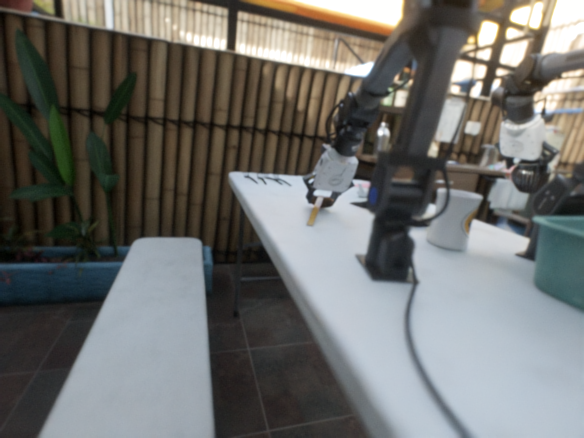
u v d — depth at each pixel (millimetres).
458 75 5179
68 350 1255
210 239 2081
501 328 392
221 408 1077
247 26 4526
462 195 702
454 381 293
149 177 1856
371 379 285
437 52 398
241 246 1483
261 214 781
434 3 408
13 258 1578
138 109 1727
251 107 1893
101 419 532
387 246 475
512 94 804
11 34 1481
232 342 1408
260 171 2067
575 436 249
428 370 304
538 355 346
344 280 474
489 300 463
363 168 2072
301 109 1980
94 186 1794
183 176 1904
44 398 1040
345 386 316
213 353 1328
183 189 1928
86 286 1548
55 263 1506
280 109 1950
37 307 1496
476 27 397
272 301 1779
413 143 447
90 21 3736
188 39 4350
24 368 1147
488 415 260
